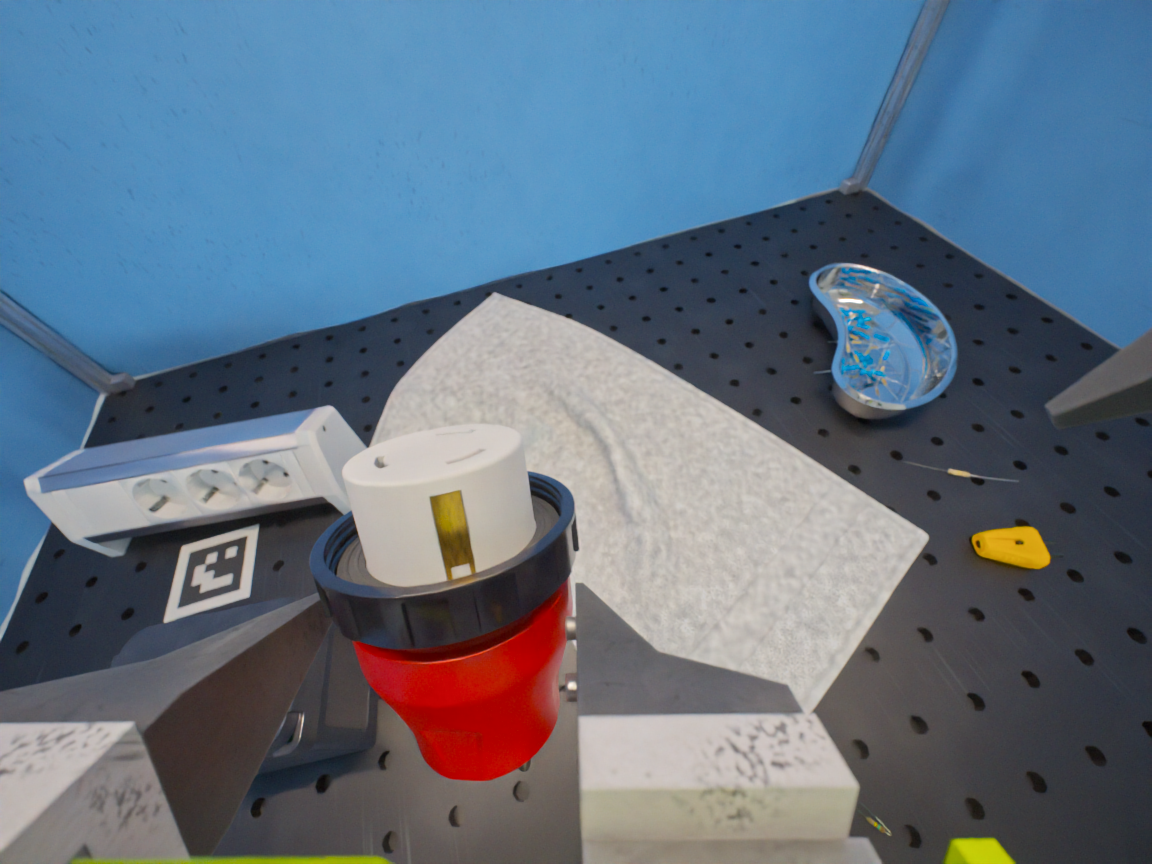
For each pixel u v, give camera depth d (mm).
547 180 619
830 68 619
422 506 103
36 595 470
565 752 347
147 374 721
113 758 69
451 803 336
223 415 600
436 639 100
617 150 615
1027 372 514
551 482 146
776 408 518
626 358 583
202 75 442
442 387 584
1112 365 72
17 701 80
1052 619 368
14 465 511
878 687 352
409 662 106
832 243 690
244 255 583
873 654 373
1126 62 453
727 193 721
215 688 88
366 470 112
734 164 686
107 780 68
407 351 639
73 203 488
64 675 419
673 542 429
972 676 350
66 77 420
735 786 59
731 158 677
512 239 675
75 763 66
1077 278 541
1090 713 330
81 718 76
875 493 446
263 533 487
